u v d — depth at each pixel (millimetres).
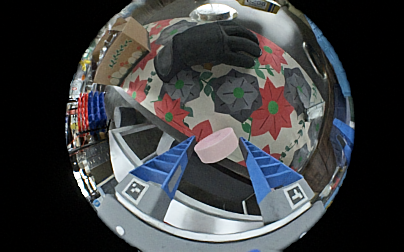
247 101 157
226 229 196
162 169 70
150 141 918
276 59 131
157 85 173
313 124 136
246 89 154
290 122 149
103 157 678
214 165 622
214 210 205
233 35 91
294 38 93
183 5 110
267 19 96
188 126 177
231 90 158
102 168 544
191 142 111
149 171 56
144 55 156
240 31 84
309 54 82
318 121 130
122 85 189
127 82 184
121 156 188
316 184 148
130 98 190
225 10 96
